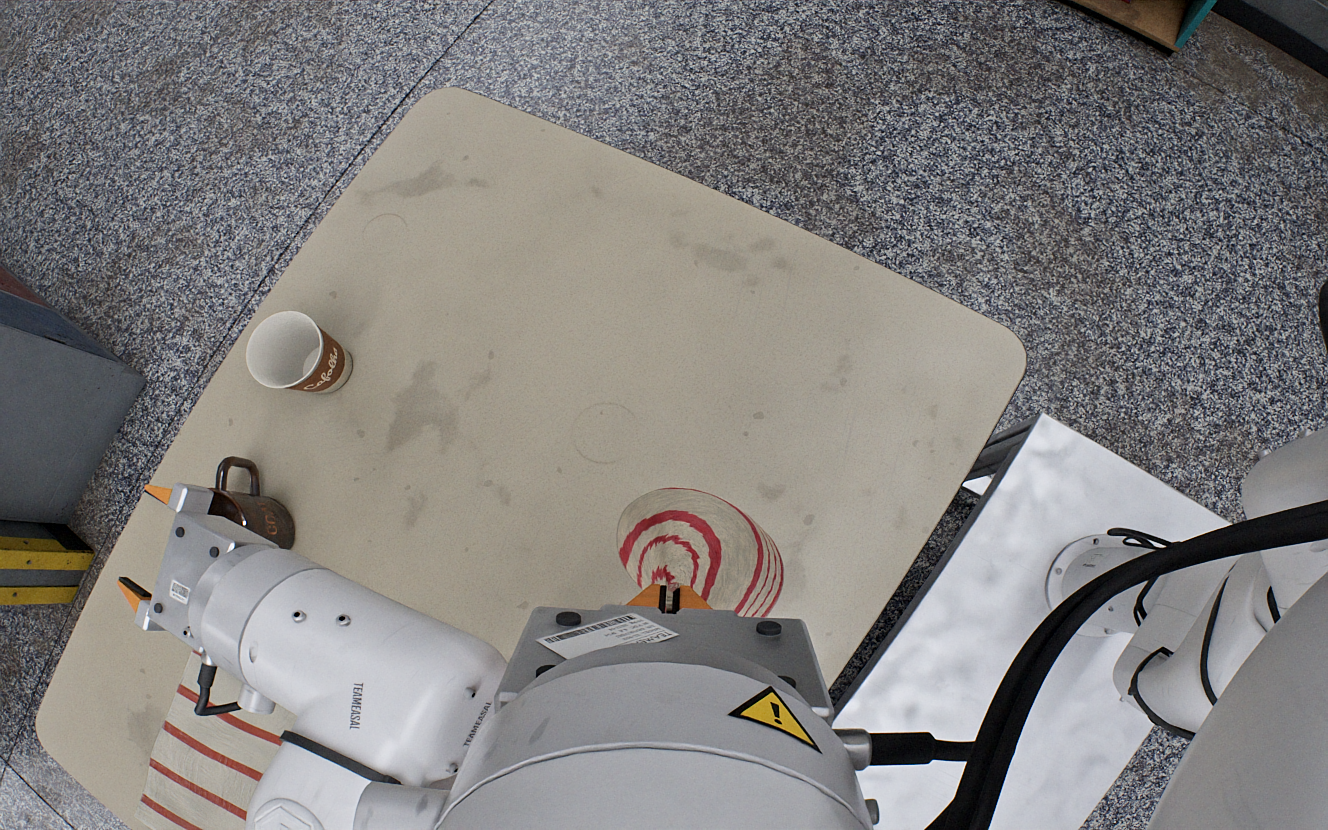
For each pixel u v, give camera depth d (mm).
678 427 761
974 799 132
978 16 1639
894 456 737
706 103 1643
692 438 757
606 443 764
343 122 1721
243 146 1739
